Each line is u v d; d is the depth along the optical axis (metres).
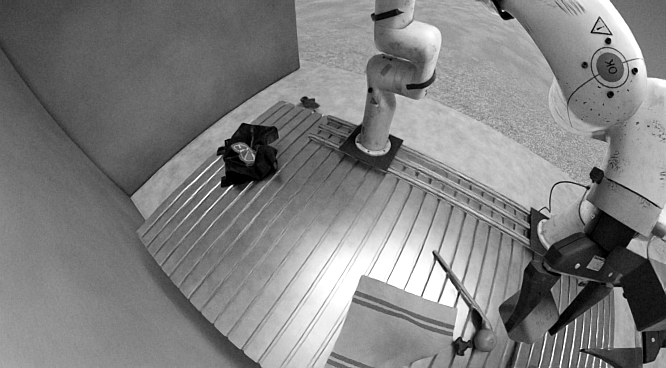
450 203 0.623
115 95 1.114
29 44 0.412
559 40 0.079
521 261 0.518
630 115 0.058
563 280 0.455
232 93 2.120
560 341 0.355
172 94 1.545
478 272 0.504
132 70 1.134
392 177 0.686
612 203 0.093
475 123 2.155
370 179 0.682
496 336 0.368
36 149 0.404
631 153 0.075
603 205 0.102
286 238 0.574
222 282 0.509
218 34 1.579
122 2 0.777
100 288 0.350
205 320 0.779
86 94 0.912
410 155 0.759
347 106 2.238
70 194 0.515
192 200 0.643
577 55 0.072
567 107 0.102
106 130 1.171
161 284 0.728
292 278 0.515
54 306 0.182
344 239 0.584
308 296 0.491
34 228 0.238
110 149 1.264
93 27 0.718
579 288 0.429
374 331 0.441
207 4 1.306
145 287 0.581
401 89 0.484
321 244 0.564
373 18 0.371
